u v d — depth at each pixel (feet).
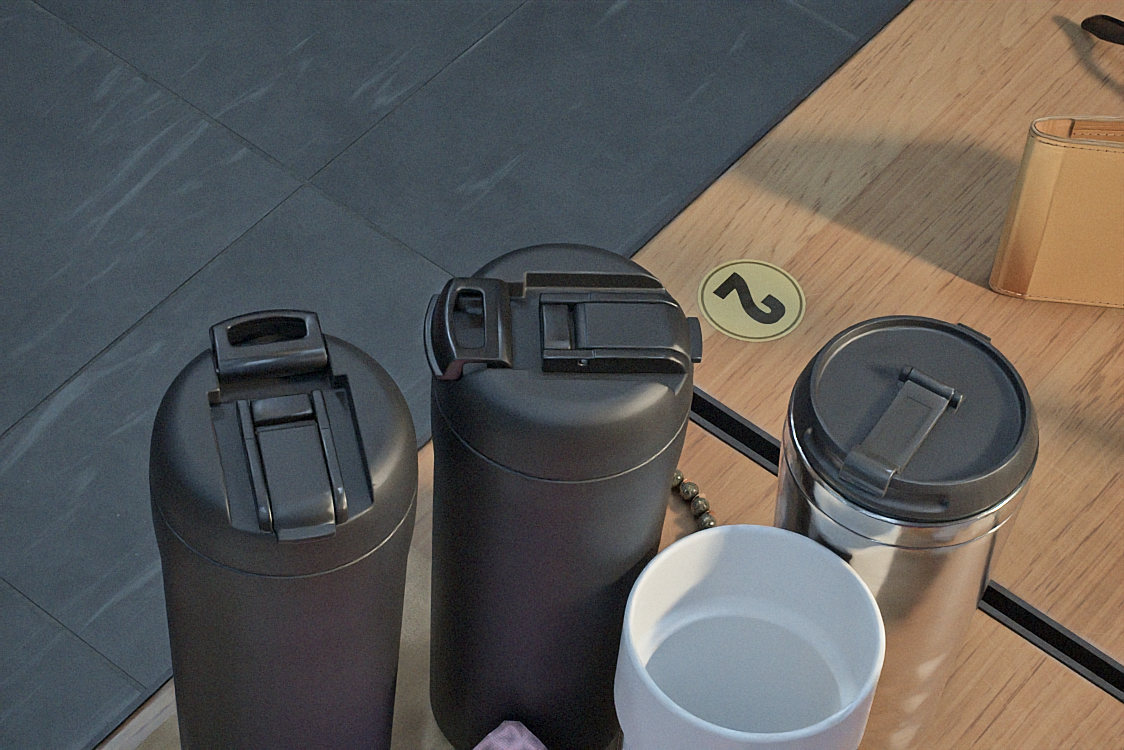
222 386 2.821
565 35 7.553
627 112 7.395
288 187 7.160
